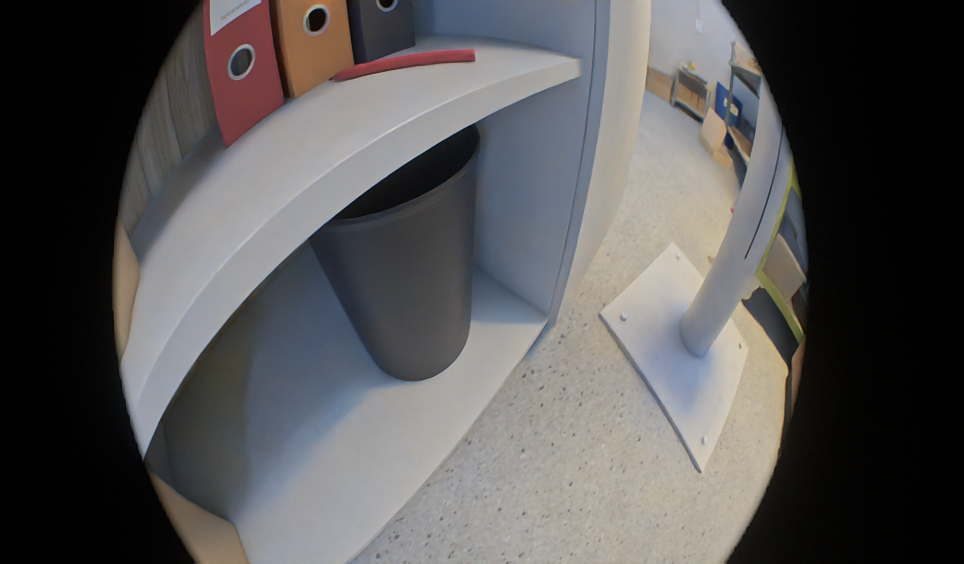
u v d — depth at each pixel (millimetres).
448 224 294
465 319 454
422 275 311
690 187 1016
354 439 414
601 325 637
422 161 449
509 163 413
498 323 531
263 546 270
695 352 528
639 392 526
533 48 254
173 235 106
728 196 1018
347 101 164
